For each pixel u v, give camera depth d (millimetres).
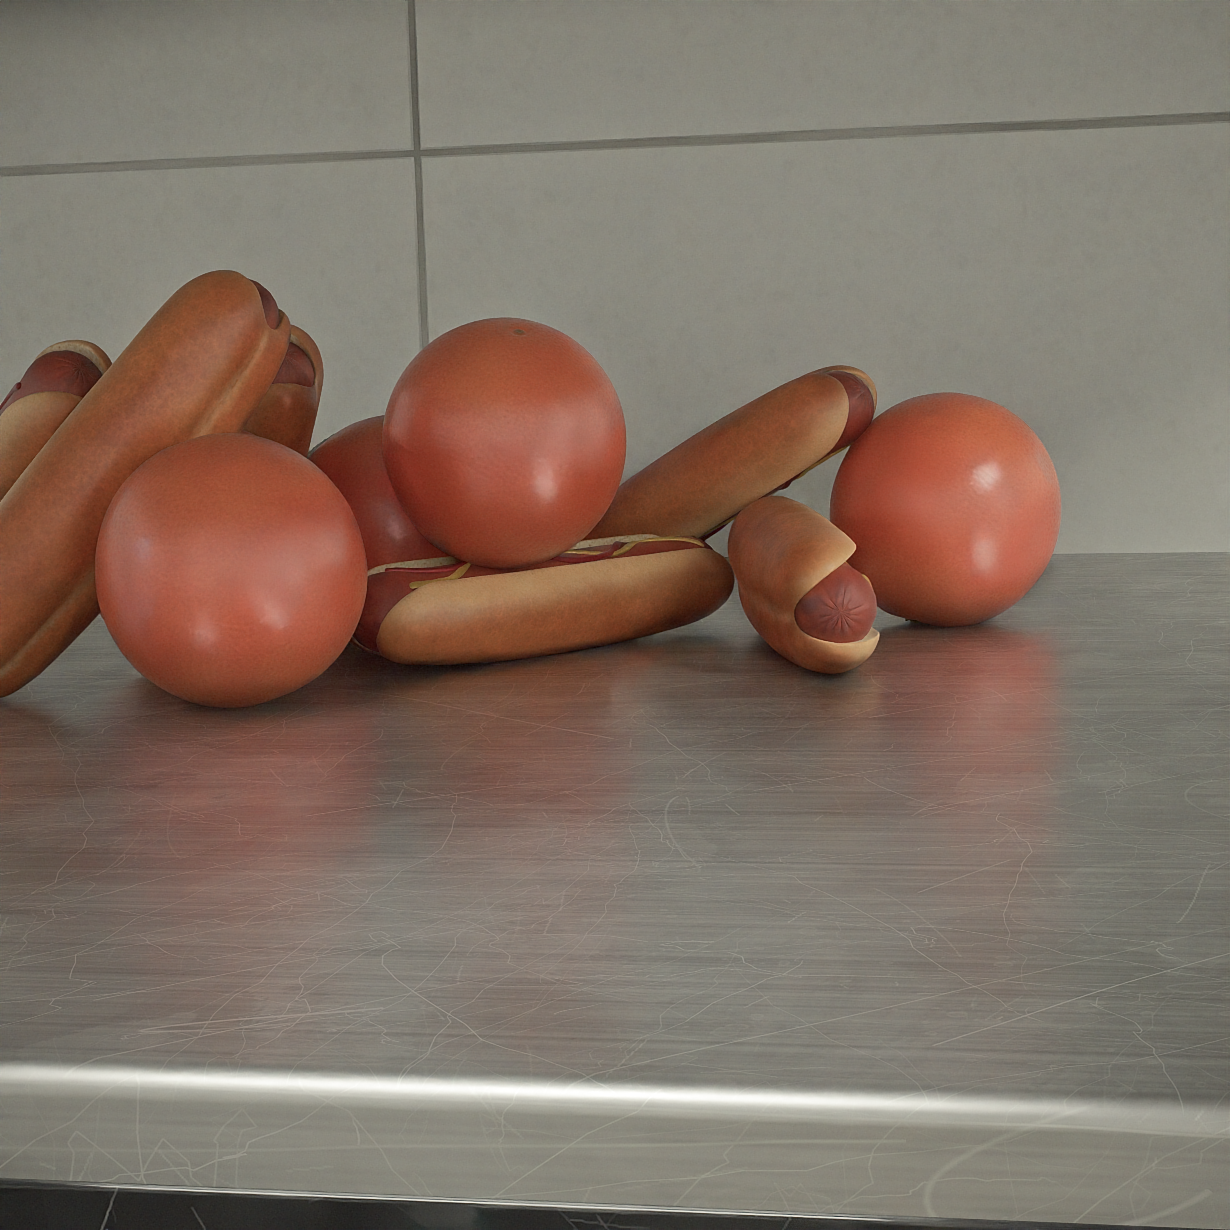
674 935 448
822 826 533
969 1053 374
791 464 828
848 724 655
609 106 1127
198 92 1164
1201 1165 349
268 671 693
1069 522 1111
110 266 1184
